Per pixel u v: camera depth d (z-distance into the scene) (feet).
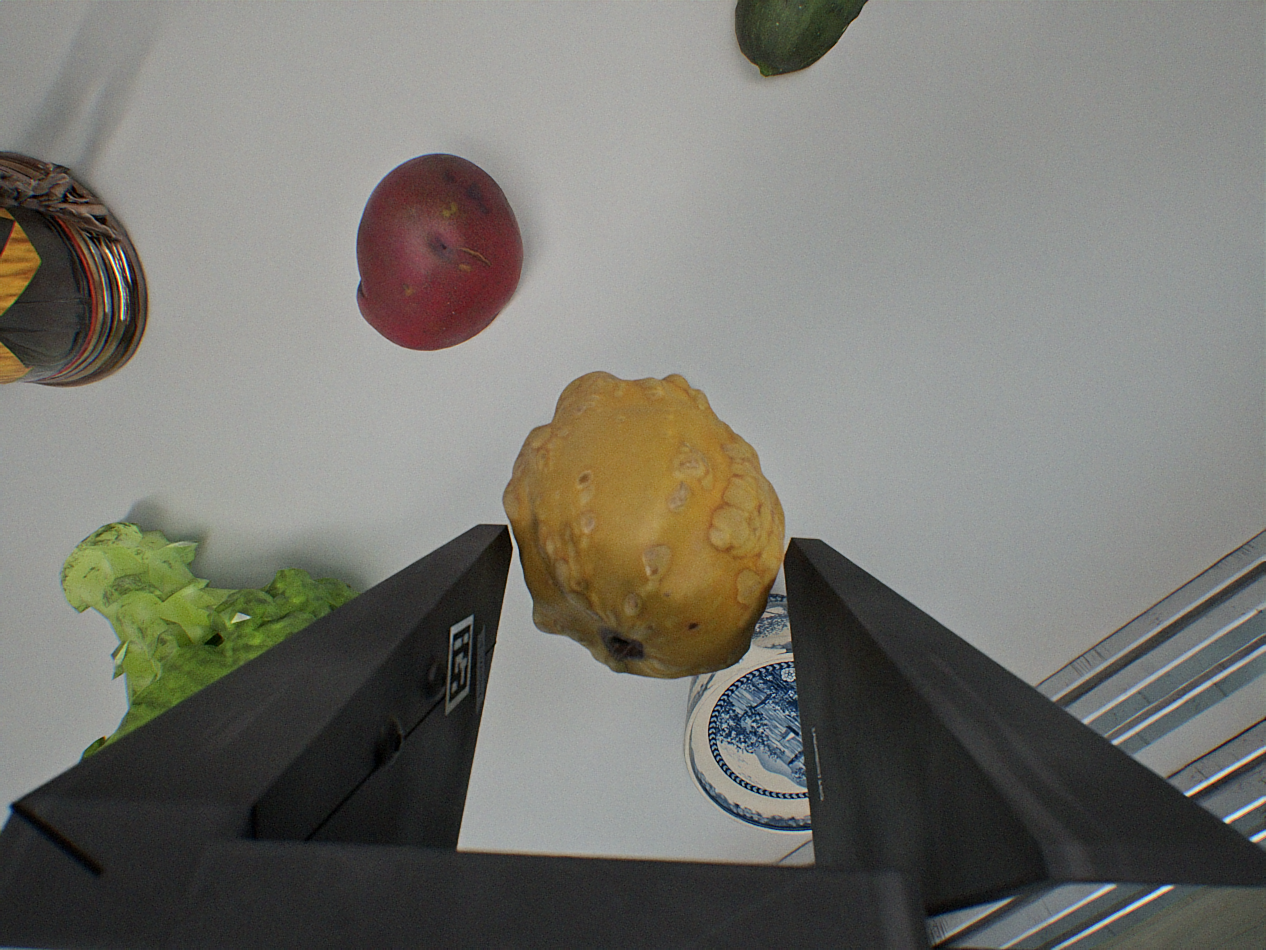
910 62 0.999
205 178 1.096
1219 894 5.410
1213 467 1.188
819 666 0.390
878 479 1.222
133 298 1.138
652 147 1.053
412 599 0.325
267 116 1.061
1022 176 1.045
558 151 1.061
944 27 0.983
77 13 1.024
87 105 1.067
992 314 1.116
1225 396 1.145
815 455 1.212
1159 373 1.137
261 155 1.081
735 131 1.040
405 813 0.291
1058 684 1.316
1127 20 0.970
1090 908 1.376
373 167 1.080
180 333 1.185
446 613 0.339
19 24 1.032
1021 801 0.190
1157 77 0.993
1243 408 1.151
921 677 0.265
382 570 1.330
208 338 1.186
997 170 1.043
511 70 1.025
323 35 1.020
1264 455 1.177
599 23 0.999
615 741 1.448
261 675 0.244
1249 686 1.335
